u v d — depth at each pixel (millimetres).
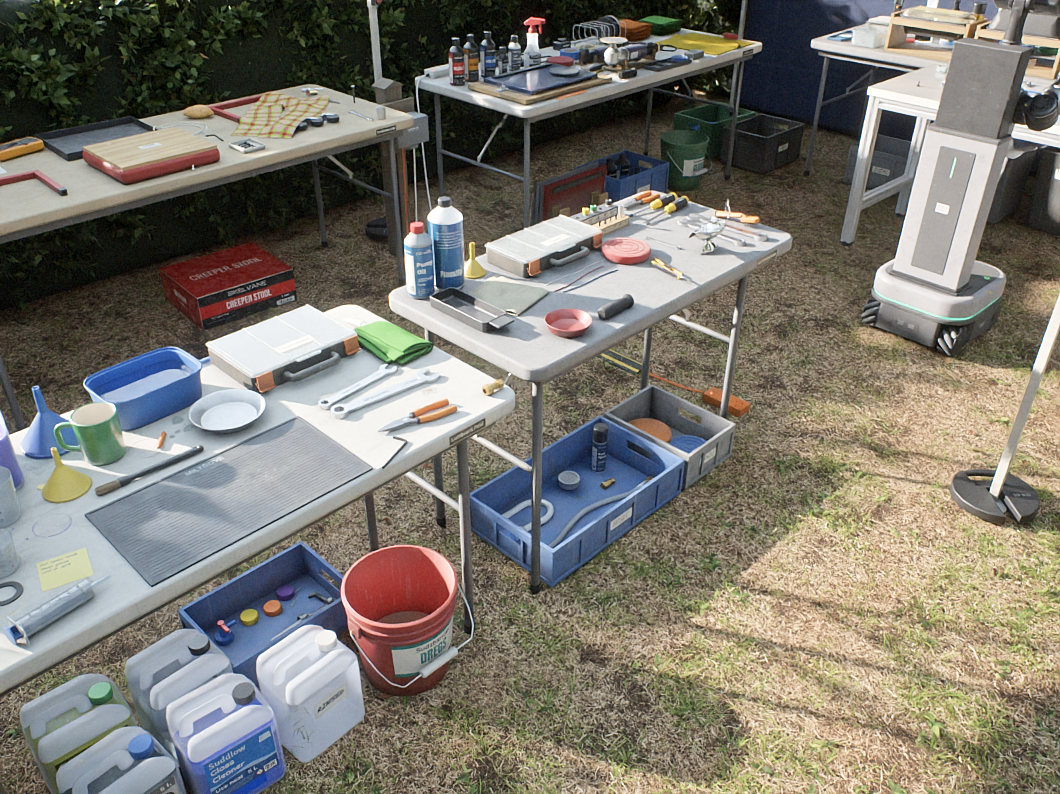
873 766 2043
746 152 5325
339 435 1824
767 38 5986
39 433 1754
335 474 1712
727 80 6626
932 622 2400
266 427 1847
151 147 3154
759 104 6188
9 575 1491
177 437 1816
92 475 1713
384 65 4650
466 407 1911
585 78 4070
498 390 1967
